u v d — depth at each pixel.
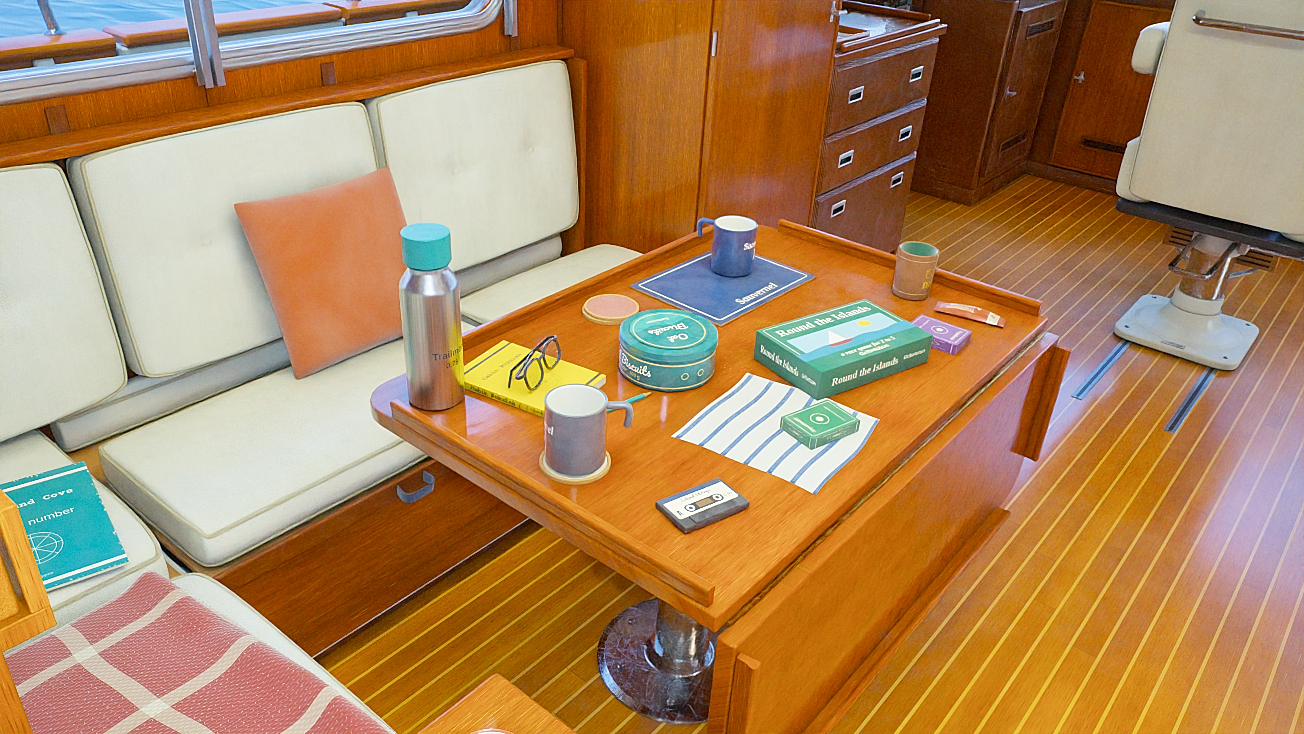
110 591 1.464
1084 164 4.579
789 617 1.147
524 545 2.224
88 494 1.582
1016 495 2.482
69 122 1.735
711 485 1.237
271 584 1.679
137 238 1.766
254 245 1.858
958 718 1.857
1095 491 2.514
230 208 1.867
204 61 1.837
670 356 1.413
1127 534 2.367
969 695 1.907
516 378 1.380
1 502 0.398
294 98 1.992
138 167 1.738
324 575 1.769
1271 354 3.230
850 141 2.996
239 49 1.921
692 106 2.392
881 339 1.518
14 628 0.416
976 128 4.206
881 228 3.413
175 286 1.833
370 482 1.779
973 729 1.836
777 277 1.813
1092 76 4.423
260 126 1.885
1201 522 2.424
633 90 2.494
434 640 1.962
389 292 2.018
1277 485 2.579
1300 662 2.030
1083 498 2.486
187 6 1.804
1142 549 2.321
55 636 1.318
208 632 1.320
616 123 2.571
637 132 2.535
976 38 4.073
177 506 1.588
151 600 1.376
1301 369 3.148
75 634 1.320
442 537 1.989
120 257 1.762
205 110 1.888
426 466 1.854
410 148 2.173
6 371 1.641
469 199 2.320
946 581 1.635
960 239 3.991
